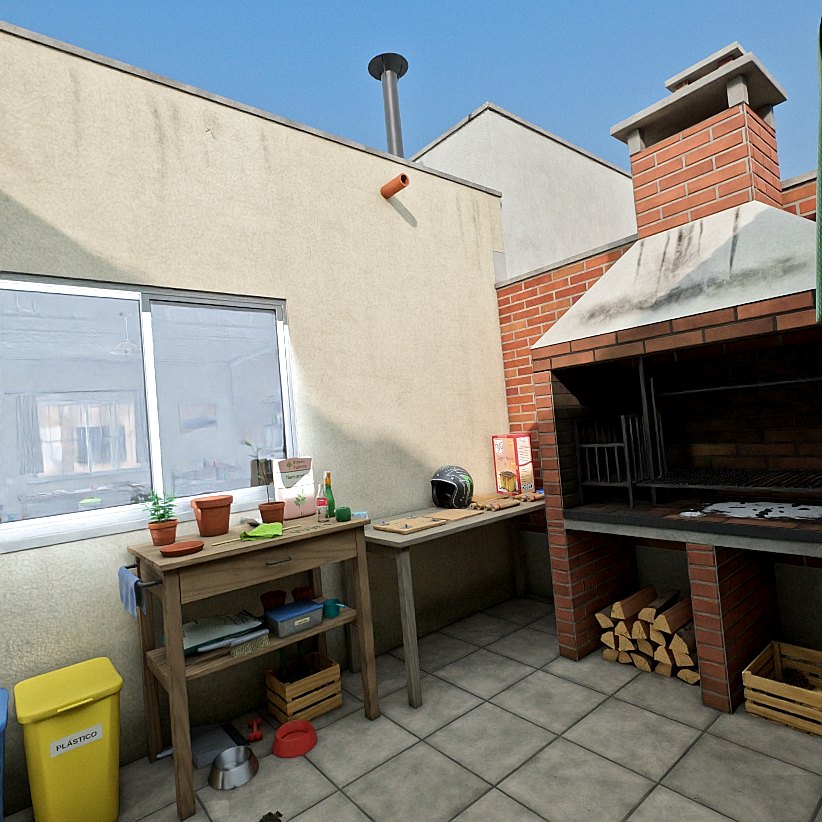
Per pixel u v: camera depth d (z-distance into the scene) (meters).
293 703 2.295
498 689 2.479
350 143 3.125
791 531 1.922
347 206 3.088
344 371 2.980
